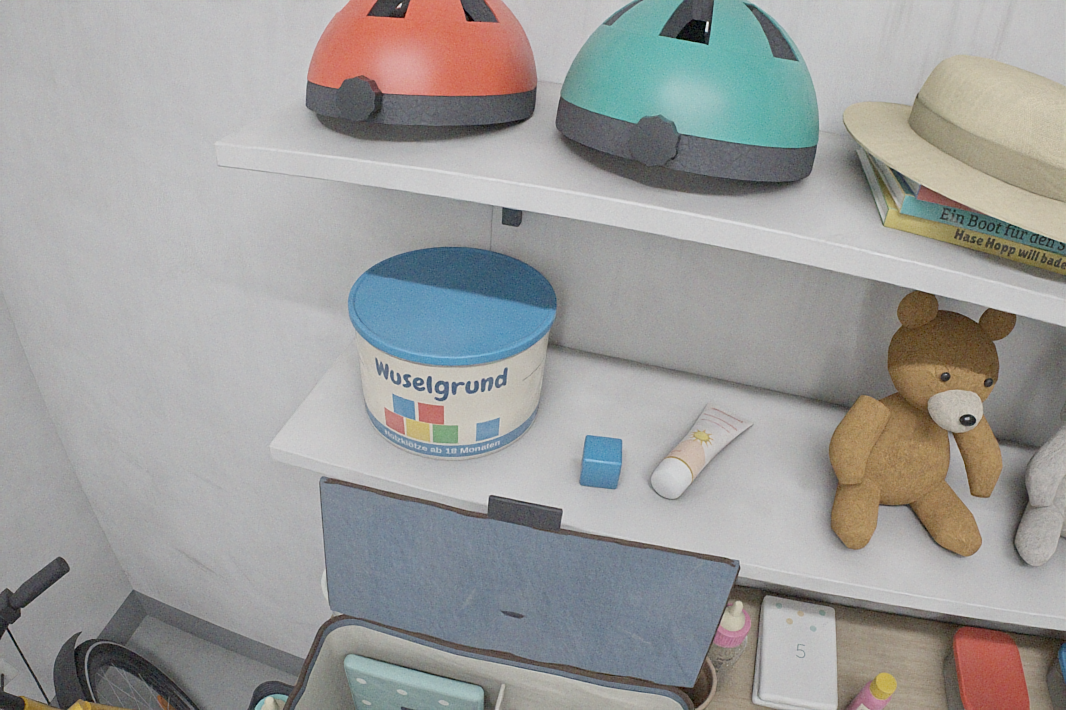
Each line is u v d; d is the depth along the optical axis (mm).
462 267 723
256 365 1011
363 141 501
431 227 803
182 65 760
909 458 603
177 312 996
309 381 999
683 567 549
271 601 1421
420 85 467
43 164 906
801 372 782
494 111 506
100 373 1141
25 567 1249
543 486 659
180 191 867
